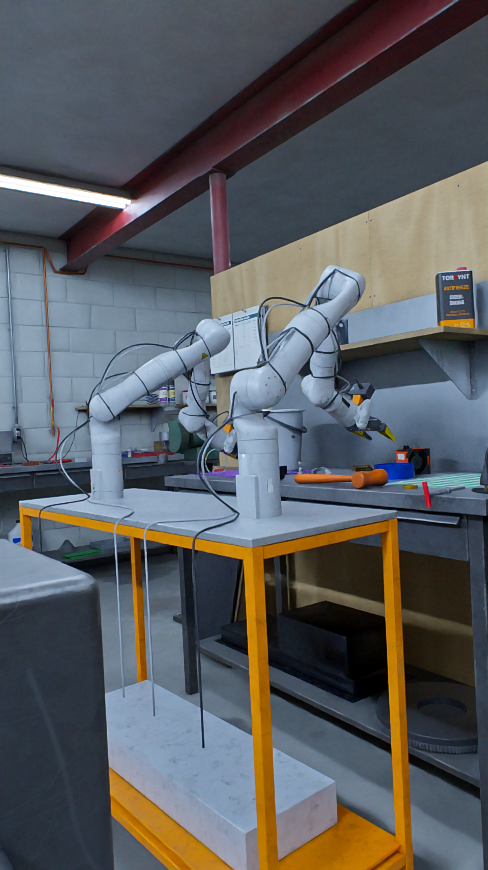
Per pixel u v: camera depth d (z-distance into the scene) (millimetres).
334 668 2088
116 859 1613
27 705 251
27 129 3298
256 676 1133
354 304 1615
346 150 3744
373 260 2434
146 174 3923
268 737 1141
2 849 242
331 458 2645
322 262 2664
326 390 1766
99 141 3473
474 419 2083
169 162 3749
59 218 4662
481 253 2058
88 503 1859
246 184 4190
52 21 2453
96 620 270
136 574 2269
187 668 2599
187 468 5078
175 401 5732
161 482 5633
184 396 5669
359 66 2412
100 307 5325
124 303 5455
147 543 5066
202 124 3318
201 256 5870
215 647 2567
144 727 1791
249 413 1395
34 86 2899
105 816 271
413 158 3907
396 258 2343
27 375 4958
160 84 2934
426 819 1712
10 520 4861
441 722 1759
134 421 5489
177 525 1335
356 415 1876
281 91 2896
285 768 1540
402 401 2324
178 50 2680
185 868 1376
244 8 2433
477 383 2068
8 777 247
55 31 2514
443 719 1776
